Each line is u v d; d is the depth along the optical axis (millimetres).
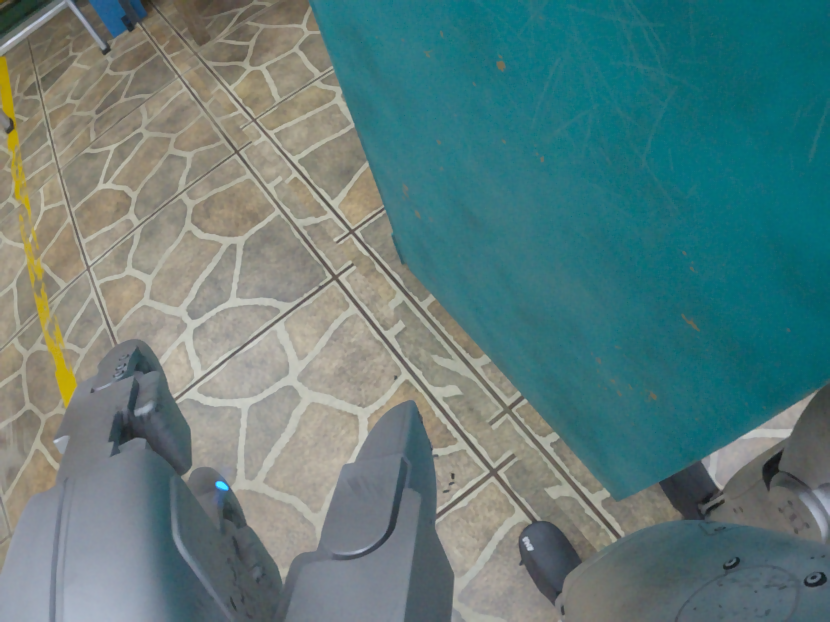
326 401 895
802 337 216
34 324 1094
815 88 139
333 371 916
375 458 117
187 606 61
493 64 307
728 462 734
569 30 230
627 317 373
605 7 200
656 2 174
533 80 285
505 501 777
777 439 729
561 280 435
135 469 80
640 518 728
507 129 349
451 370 881
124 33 1606
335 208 1064
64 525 69
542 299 501
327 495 826
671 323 324
